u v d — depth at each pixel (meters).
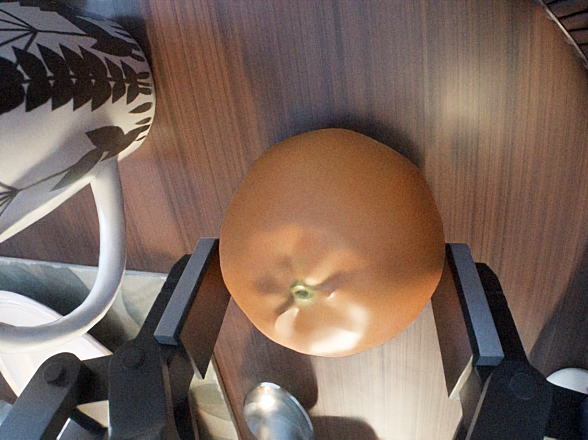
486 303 0.077
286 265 0.079
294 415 0.180
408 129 0.103
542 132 0.090
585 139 0.086
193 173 0.137
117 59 0.103
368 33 0.095
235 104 0.118
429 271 0.078
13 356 0.259
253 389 0.167
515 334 0.074
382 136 0.106
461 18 0.085
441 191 0.107
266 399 0.180
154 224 0.158
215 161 0.131
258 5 0.101
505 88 0.089
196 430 0.082
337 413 0.173
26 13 0.073
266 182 0.081
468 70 0.090
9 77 0.067
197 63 0.116
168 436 0.059
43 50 0.075
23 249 0.212
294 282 0.079
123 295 0.183
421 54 0.092
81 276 0.191
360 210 0.071
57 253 0.198
